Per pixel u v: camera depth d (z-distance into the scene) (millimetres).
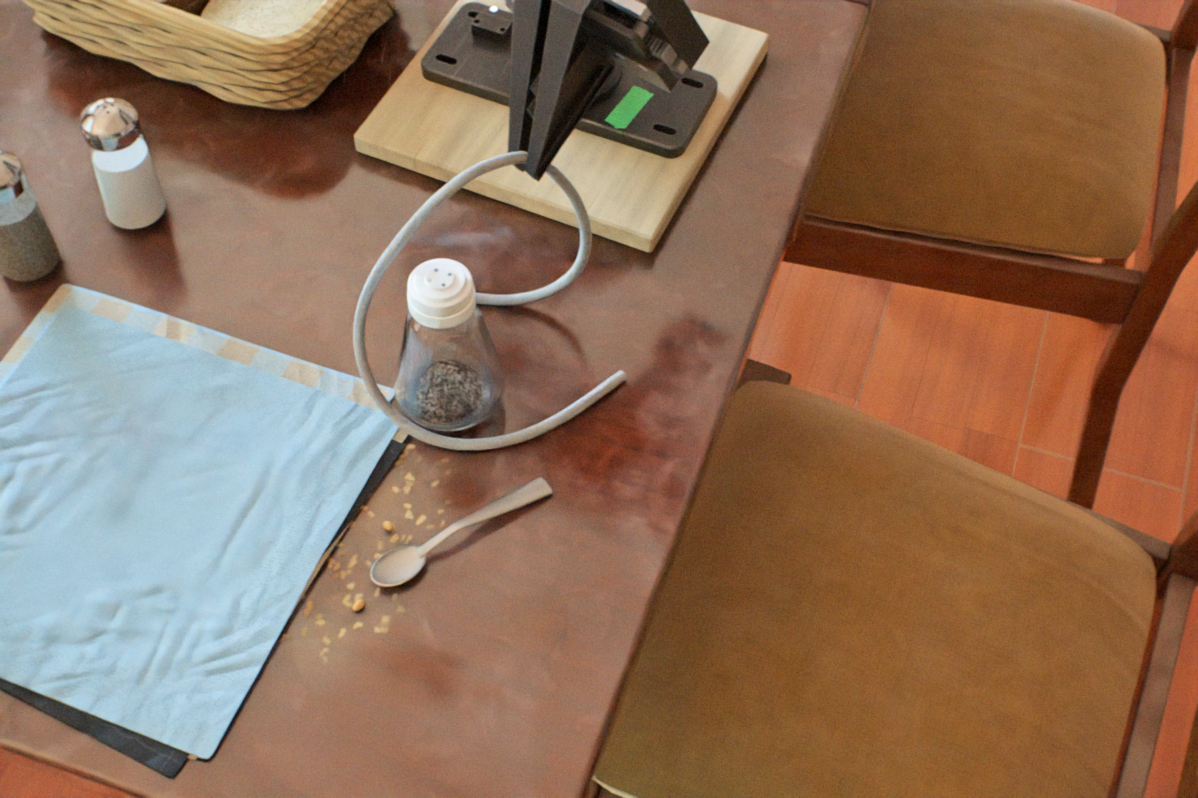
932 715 1071
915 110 1429
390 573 811
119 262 937
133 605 794
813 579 1132
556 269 940
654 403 882
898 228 1407
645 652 1117
